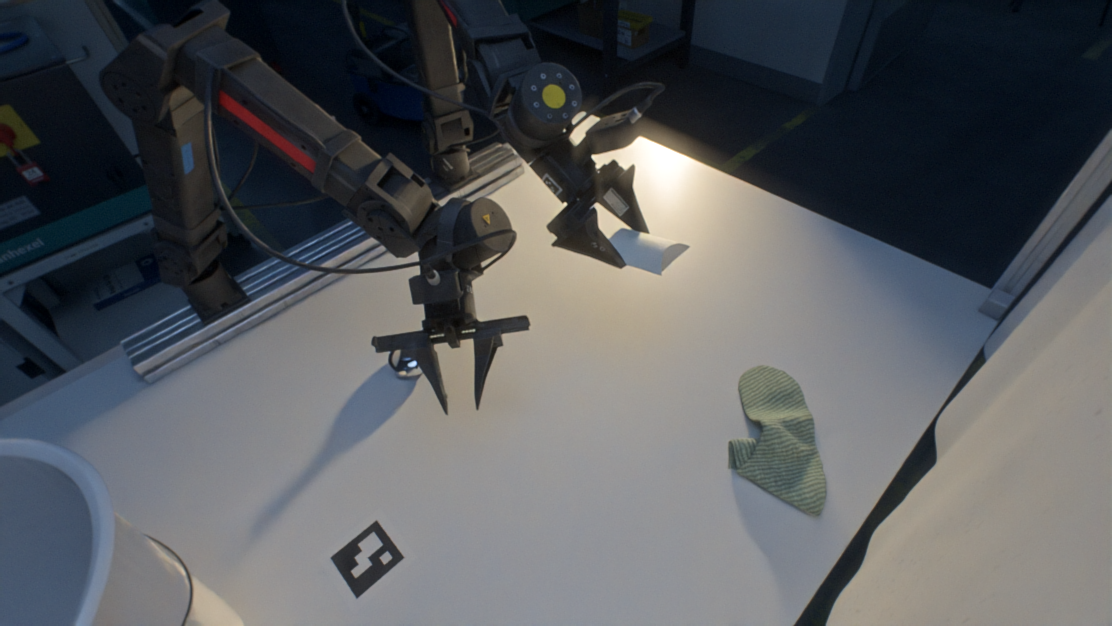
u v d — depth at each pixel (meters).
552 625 0.535
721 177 1.032
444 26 0.769
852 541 1.258
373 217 0.558
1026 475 0.261
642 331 0.785
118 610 0.356
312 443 0.690
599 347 0.769
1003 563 0.208
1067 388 0.283
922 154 2.297
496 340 0.597
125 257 1.872
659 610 0.539
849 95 2.674
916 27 2.919
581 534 0.594
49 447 0.396
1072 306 0.447
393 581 0.572
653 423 0.682
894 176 2.203
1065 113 2.450
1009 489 0.272
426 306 0.594
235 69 0.500
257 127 0.524
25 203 1.257
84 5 1.488
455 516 0.616
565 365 0.751
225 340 0.815
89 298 1.741
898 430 0.656
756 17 2.621
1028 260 0.725
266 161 2.567
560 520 0.606
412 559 0.586
